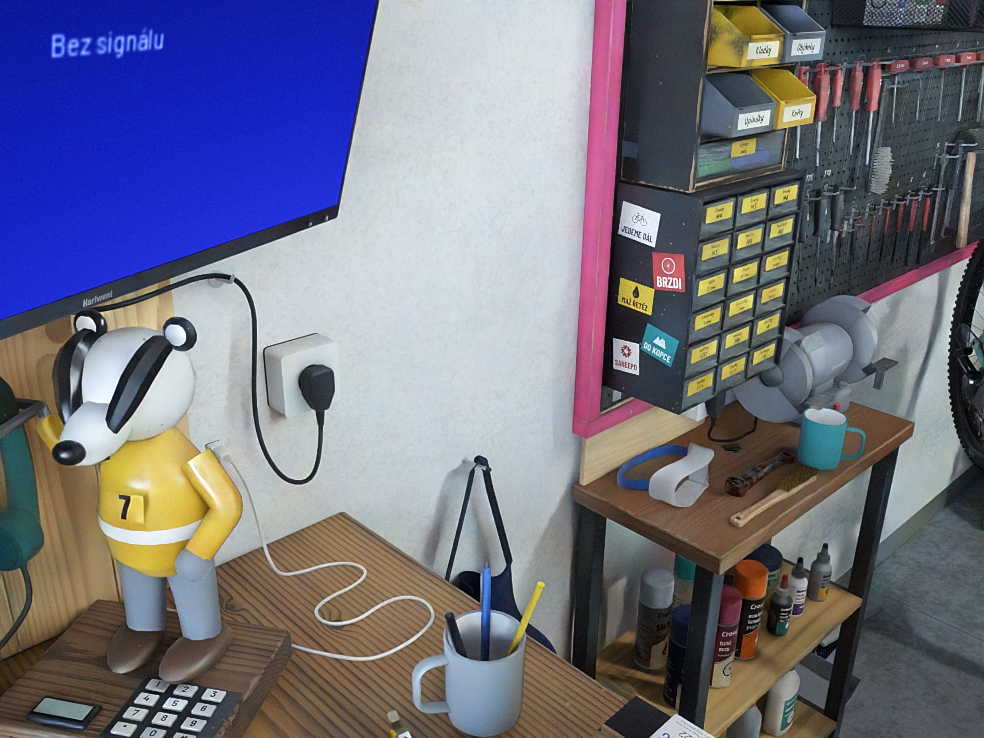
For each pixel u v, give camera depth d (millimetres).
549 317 1495
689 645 1573
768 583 2071
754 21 1383
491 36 1237
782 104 1408
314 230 1132
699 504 1604
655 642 1814
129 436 813
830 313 1977
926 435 3019
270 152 889
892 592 2933
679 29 1332
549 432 1586
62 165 673
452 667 889
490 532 1553
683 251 1419
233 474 1154
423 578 1149
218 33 754
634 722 835
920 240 2375
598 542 1693
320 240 1142
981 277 2598
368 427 1290
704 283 1450
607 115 1393
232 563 1174
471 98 1245
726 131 1342
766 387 1815
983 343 2397
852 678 2504
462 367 1387
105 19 649
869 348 1950
